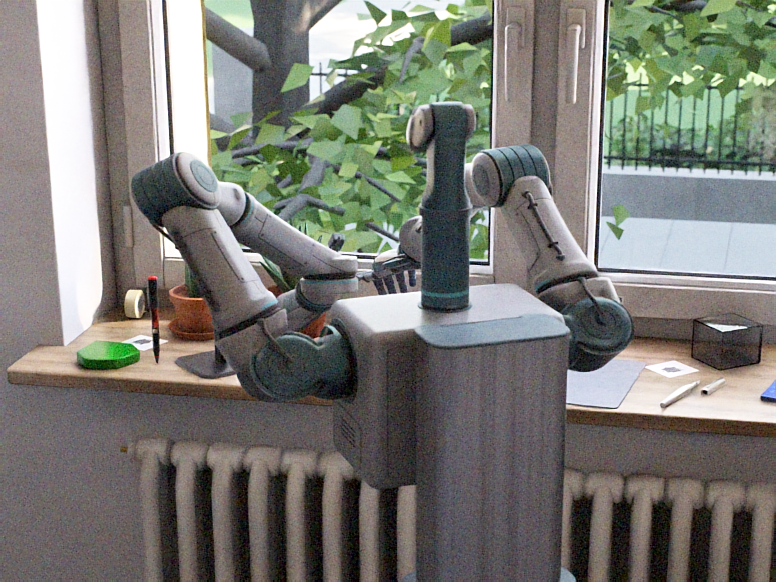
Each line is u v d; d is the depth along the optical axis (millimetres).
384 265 2858
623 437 2910
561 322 2300
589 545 2848
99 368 2939
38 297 3039
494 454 2200
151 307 2923
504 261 3073
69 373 2924
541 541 2268
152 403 3069
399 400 2262
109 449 3120
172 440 2998
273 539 3010
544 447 2219
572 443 2933
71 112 3015
